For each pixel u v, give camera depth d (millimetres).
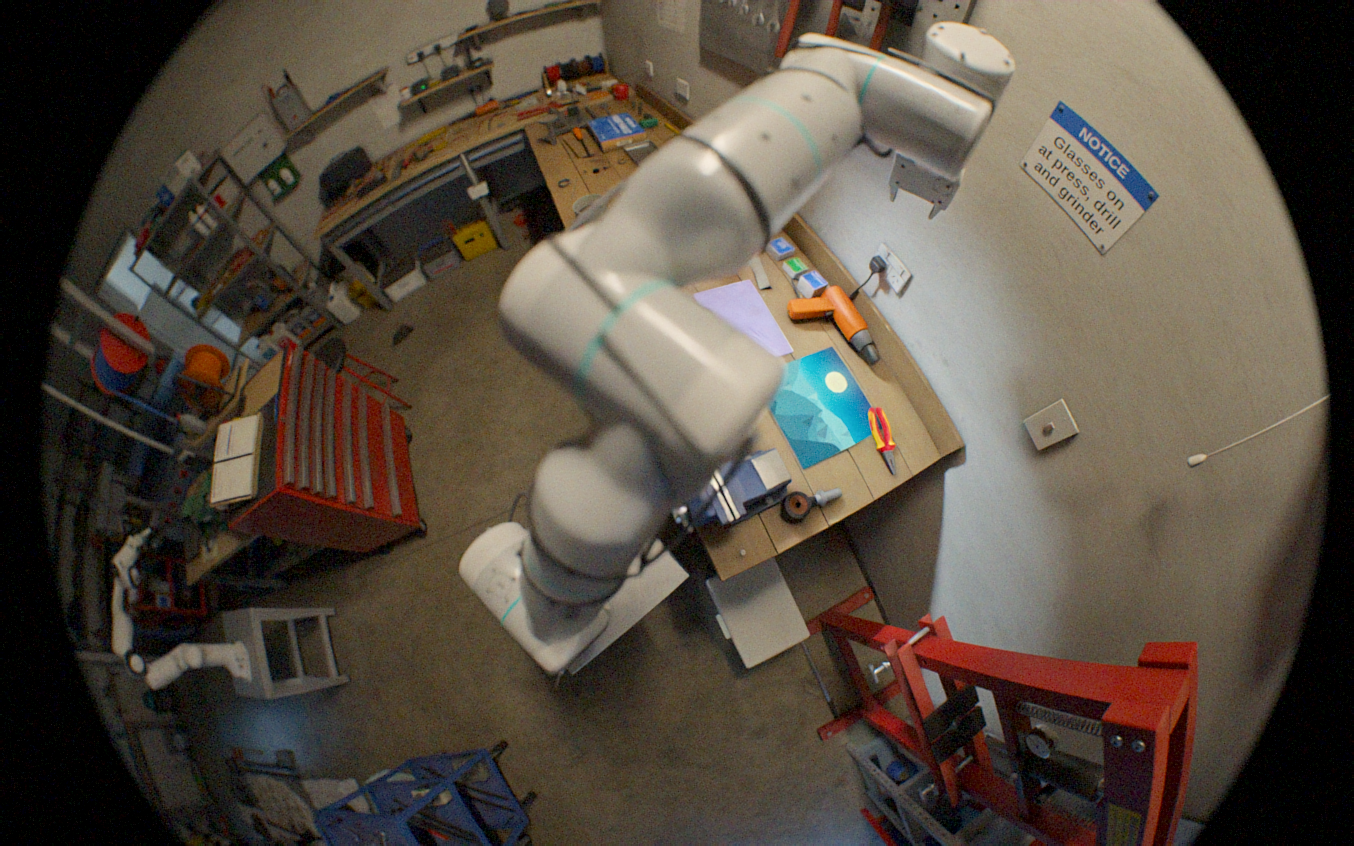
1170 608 246
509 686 1423
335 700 1275
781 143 190
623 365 190
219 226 795
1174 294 188
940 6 236
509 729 1346
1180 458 237
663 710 1412
